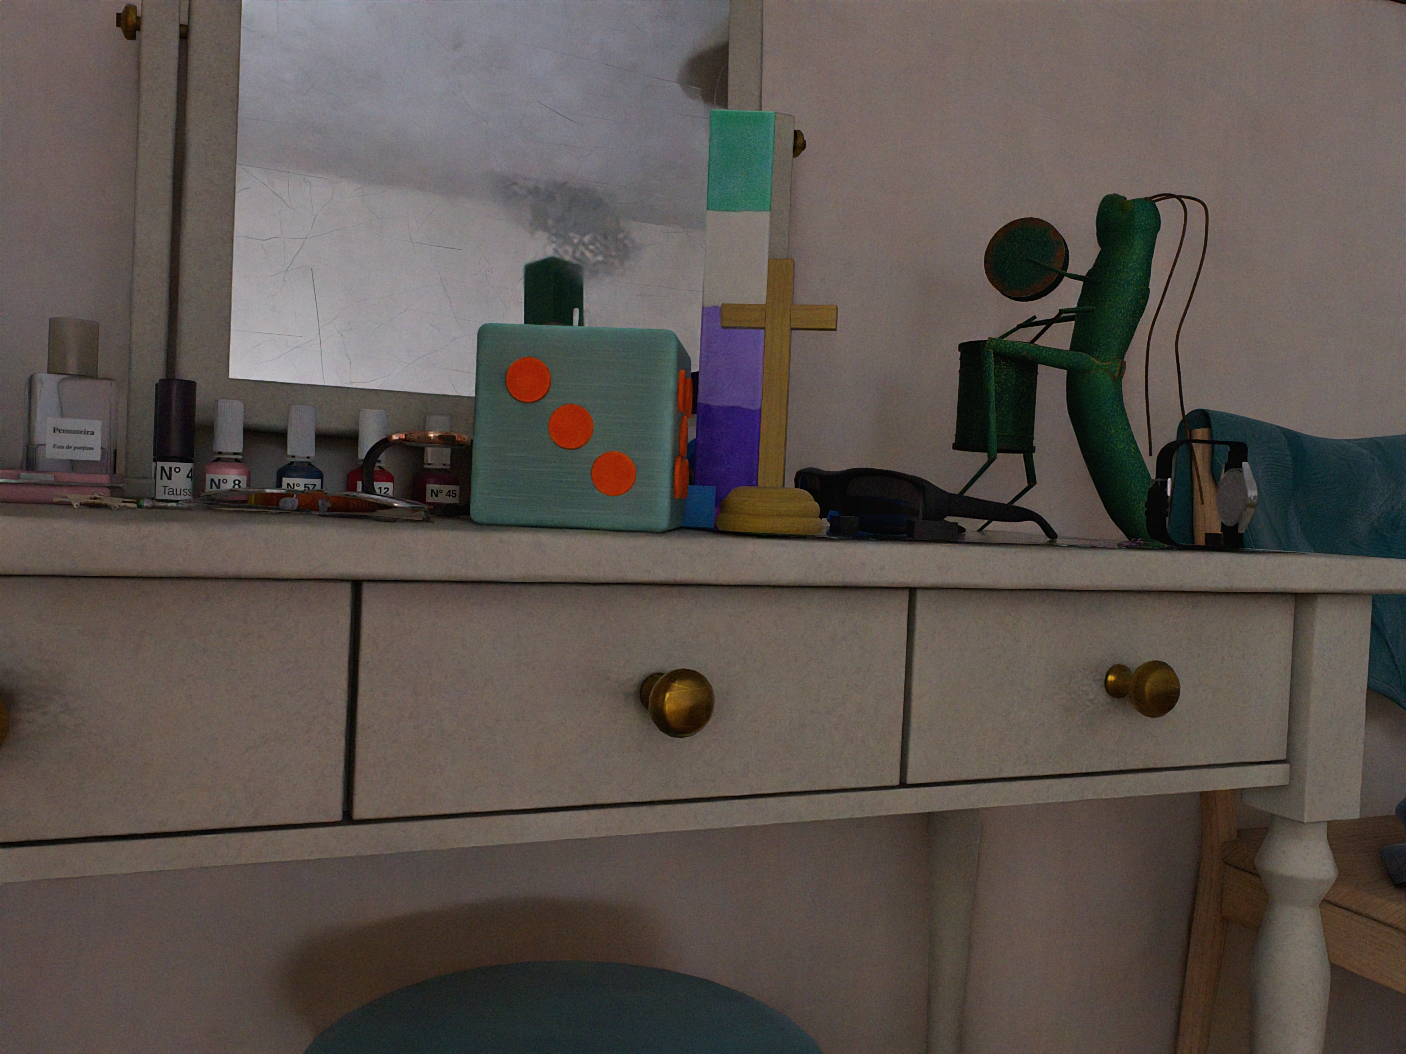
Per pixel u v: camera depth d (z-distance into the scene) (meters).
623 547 0.544
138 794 0.494
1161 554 0.675
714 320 0.742
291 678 0.517
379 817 0.534
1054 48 1.198
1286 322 1.342
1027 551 0.637
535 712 0.561
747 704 0.606
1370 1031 1.443
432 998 0.751
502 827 0.557
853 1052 1.148
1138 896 1.286
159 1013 0.899
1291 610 0.759
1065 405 1.221
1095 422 0.912
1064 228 1.212
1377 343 1.403
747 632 0.604
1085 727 0.695
